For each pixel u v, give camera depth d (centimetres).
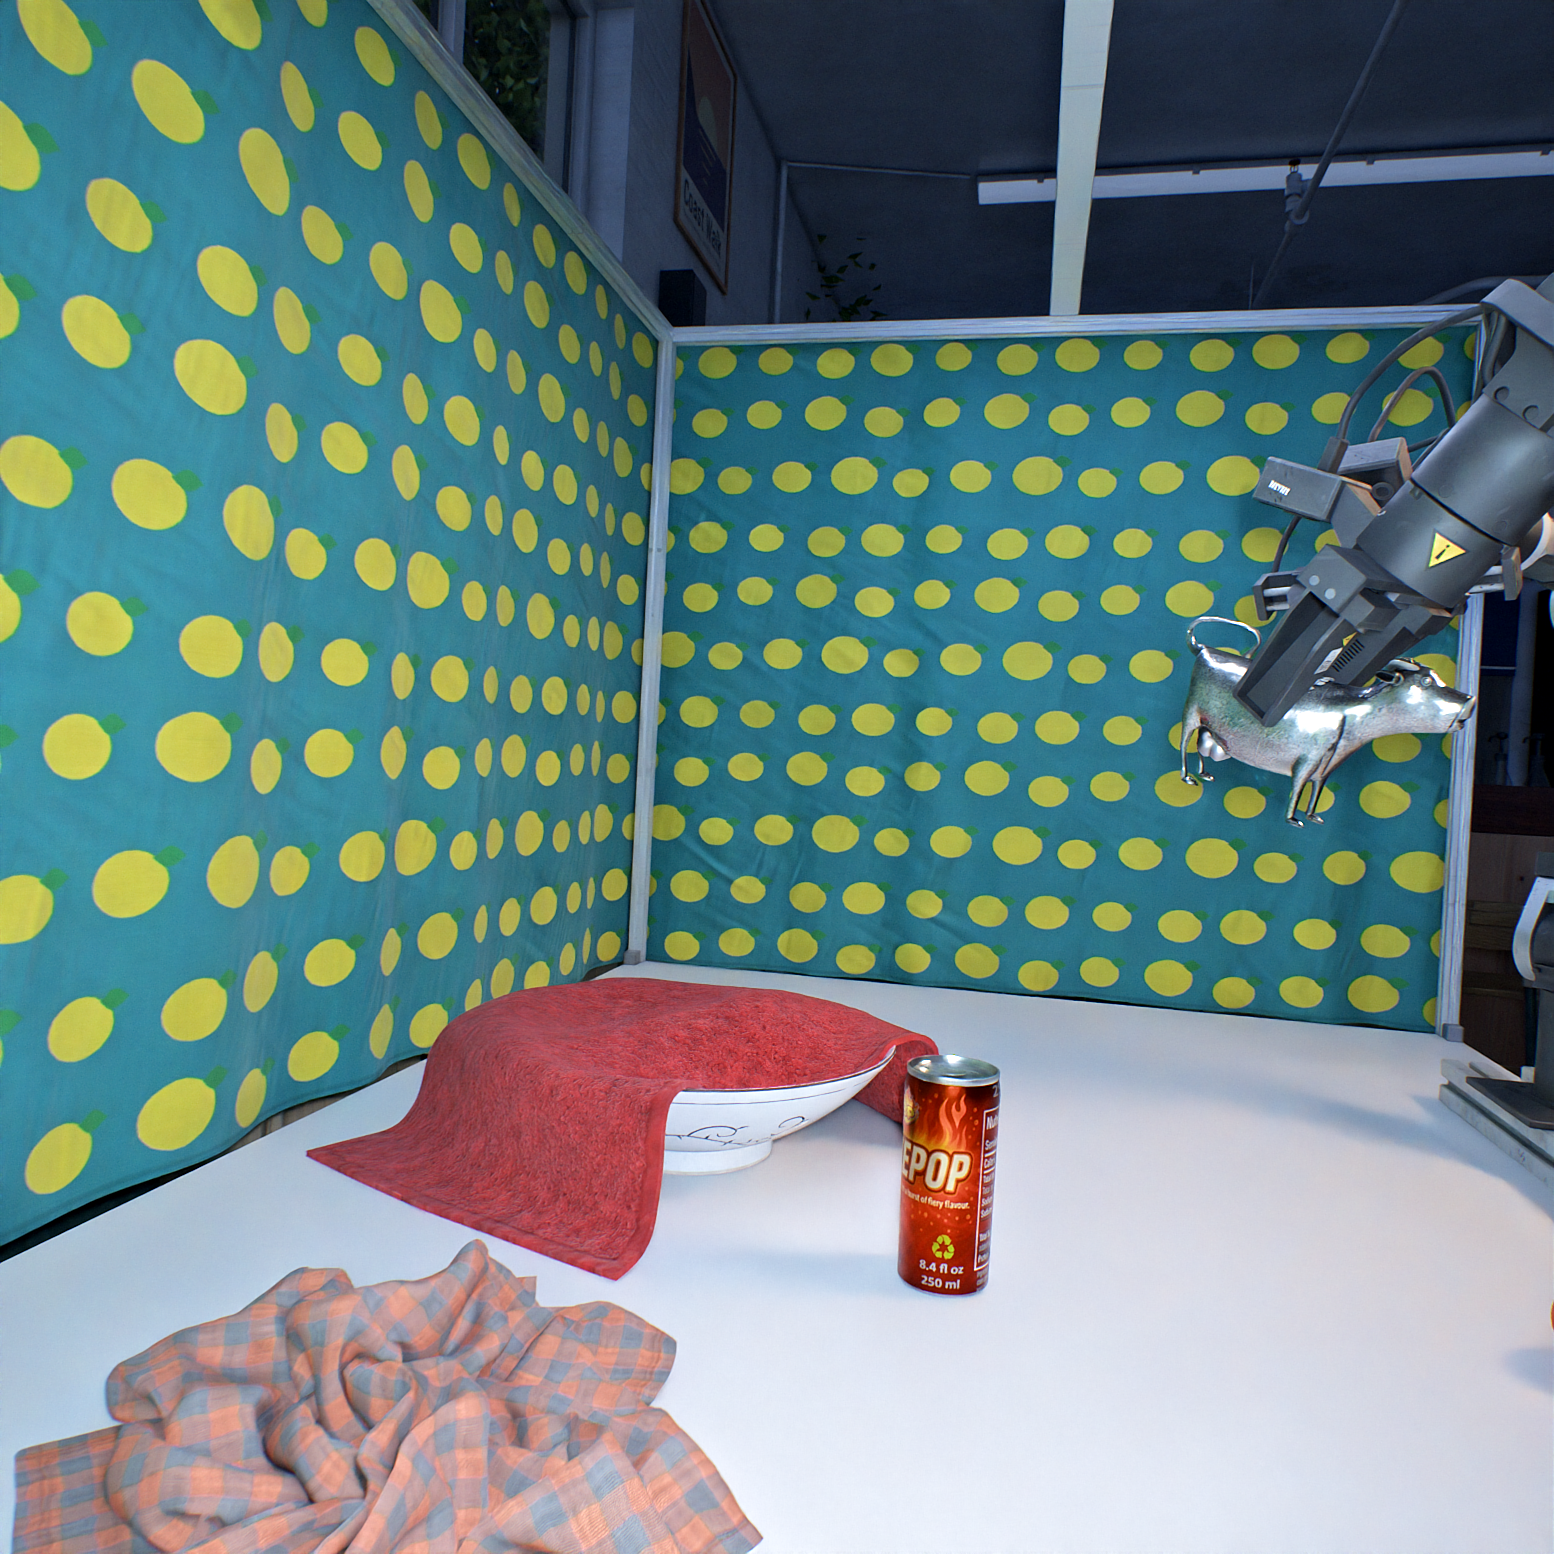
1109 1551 42.6
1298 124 434.5
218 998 77.0
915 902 150.2
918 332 147.8
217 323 74.0
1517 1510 46.3
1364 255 538.5
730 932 155.8
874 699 152.7
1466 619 134.3
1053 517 147.2
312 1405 45.2
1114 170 470.9
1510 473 51.2
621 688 152.9
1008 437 148.7
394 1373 44.1
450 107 101.9
